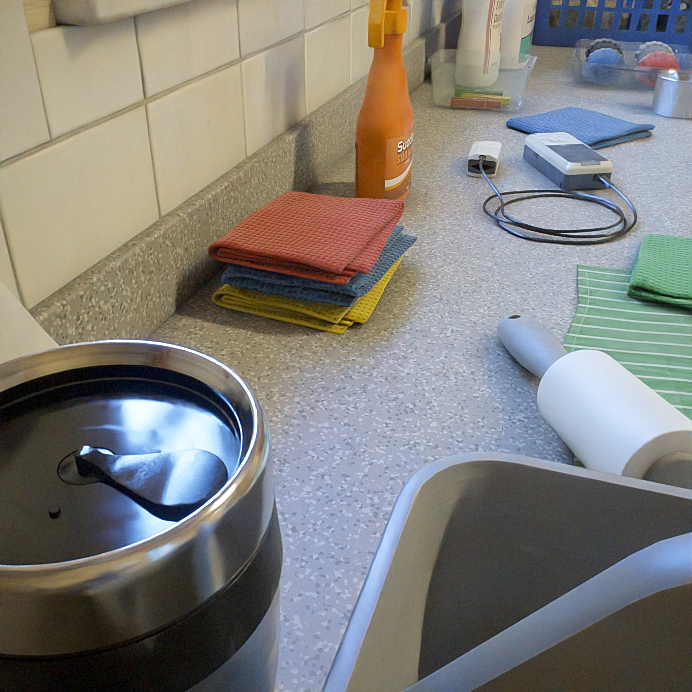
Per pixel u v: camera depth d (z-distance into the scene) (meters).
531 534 0.264
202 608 0.150
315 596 0.345
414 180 0.835
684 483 0.338
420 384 0.493
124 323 0.507
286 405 0.472
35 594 0.130
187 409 0.186
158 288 0.542
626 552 0.255
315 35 0.783
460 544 0.267
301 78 0.766
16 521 0.153
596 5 1.620
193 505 0.155
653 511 0.245
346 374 0.502
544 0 1.493
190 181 0.584
